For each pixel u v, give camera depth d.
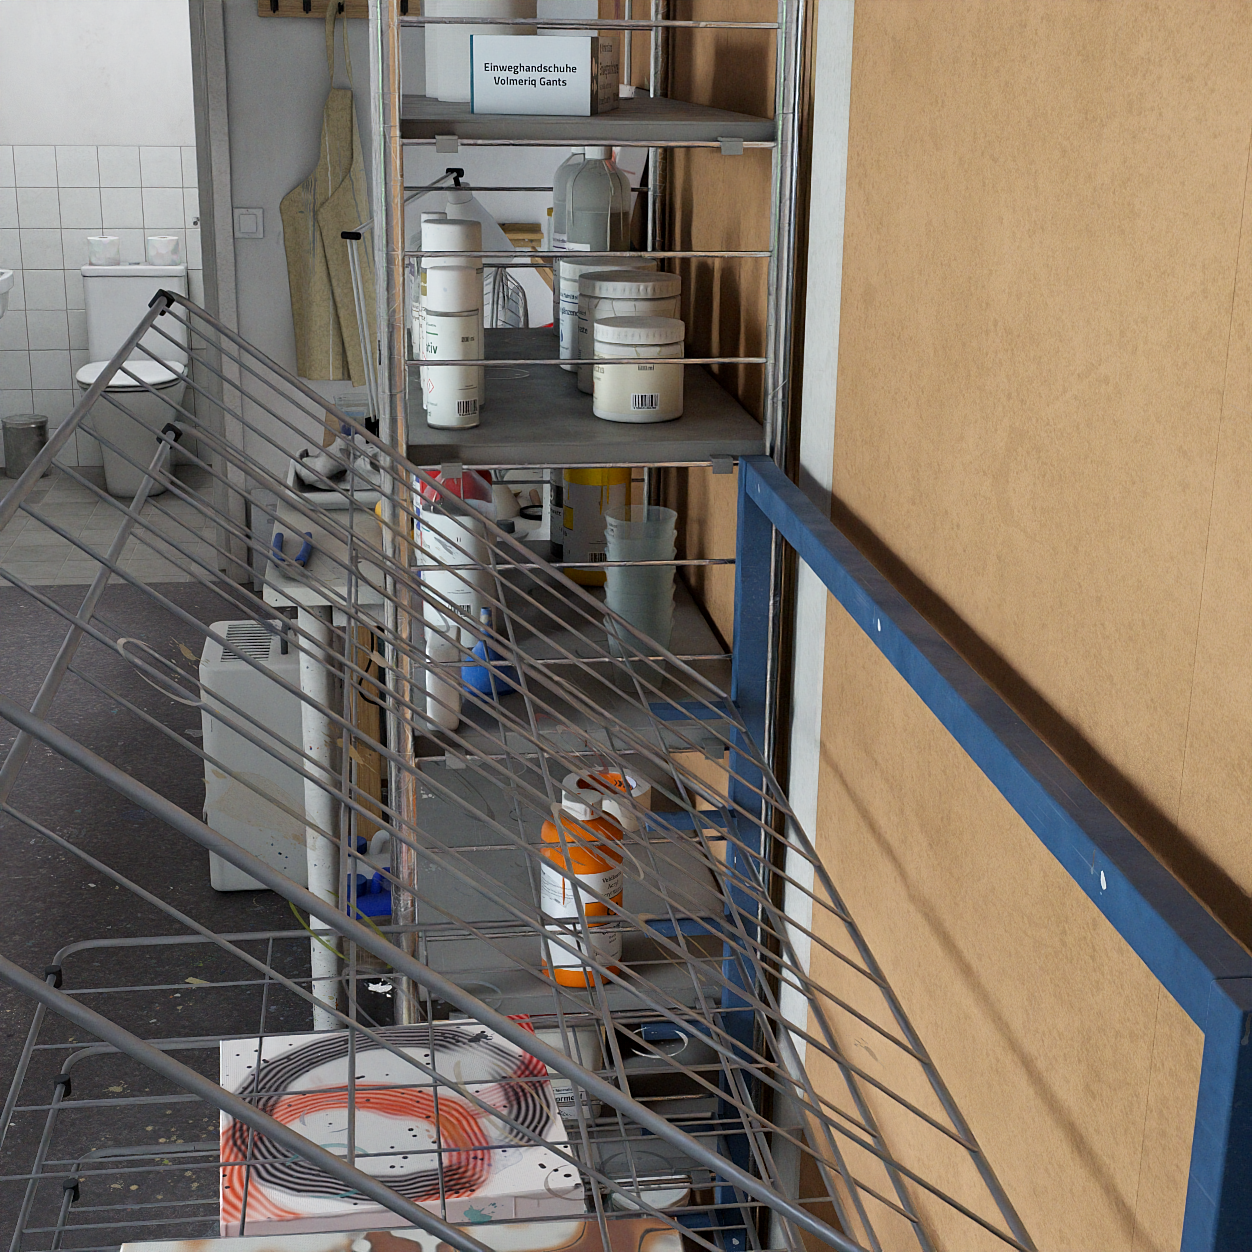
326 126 5.459
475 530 2.140
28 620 5.467
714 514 2.296
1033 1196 1.219
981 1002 1.315
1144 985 1.031
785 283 1.800
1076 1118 1.139
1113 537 1.058
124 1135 2.922
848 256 1.625
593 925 2.009
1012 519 1.225
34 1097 3.022
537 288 5.734
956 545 1.344
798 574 1.849
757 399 2.023
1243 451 0.898
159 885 3.780
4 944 3.527
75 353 7.276
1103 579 1.075
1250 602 0.895
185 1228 2.697
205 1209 2.741
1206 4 0.925
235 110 5.467
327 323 5.591
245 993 3.360
